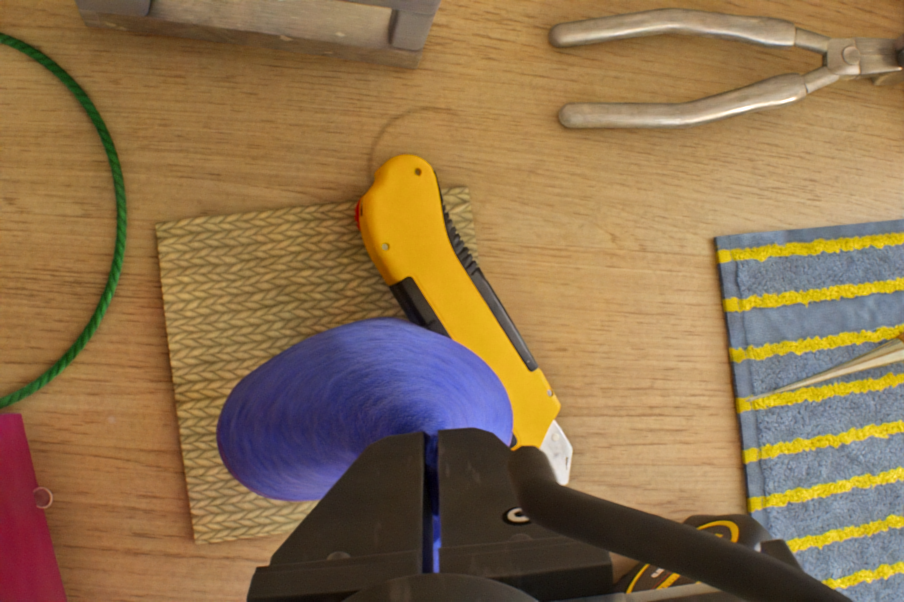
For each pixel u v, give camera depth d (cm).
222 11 45.3
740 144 51.4
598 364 48.6
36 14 45.8
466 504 22.5
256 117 47.1
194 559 44.1
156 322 45.2
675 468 48.6
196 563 44.1
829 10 53.6
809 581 9.2
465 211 47.9
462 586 16.7
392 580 17.0
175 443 44.6
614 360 48.8
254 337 45.4
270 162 47.0
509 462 11.6
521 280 48.4
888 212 52.6
